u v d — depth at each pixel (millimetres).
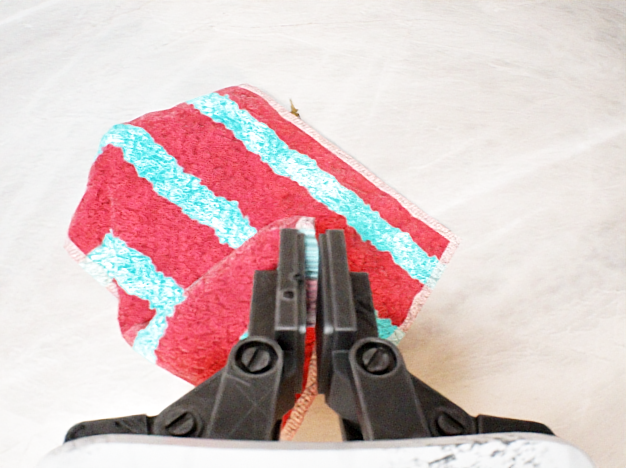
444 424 87
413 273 187
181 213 172
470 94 230
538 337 191
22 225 177
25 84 199
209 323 138
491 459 63
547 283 200
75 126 195
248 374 91
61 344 164
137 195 168
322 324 110
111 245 170
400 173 208
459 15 250
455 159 215
